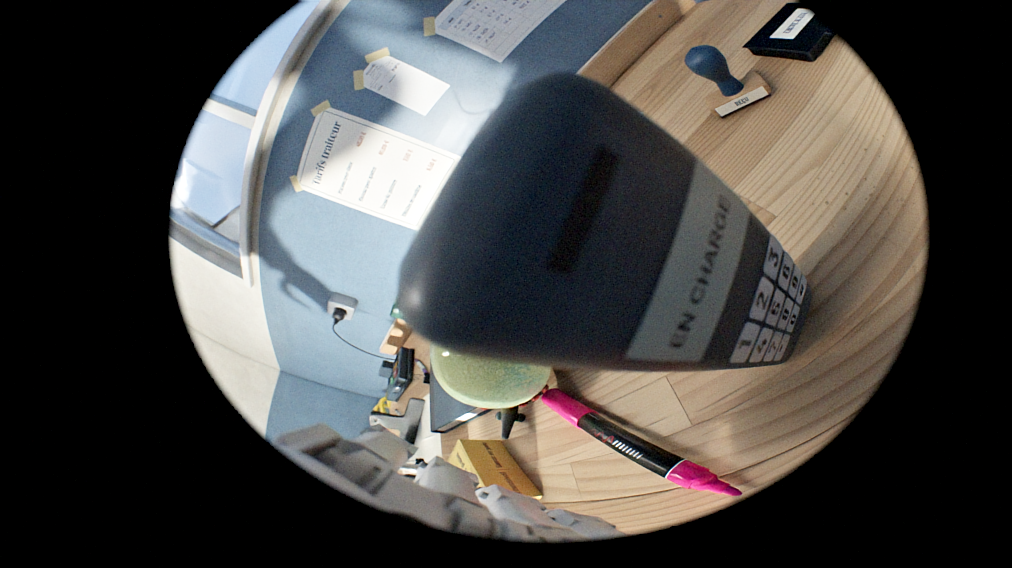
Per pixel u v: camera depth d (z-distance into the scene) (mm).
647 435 128
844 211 100
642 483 103
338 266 585
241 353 764
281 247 515
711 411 110
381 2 267
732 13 233
